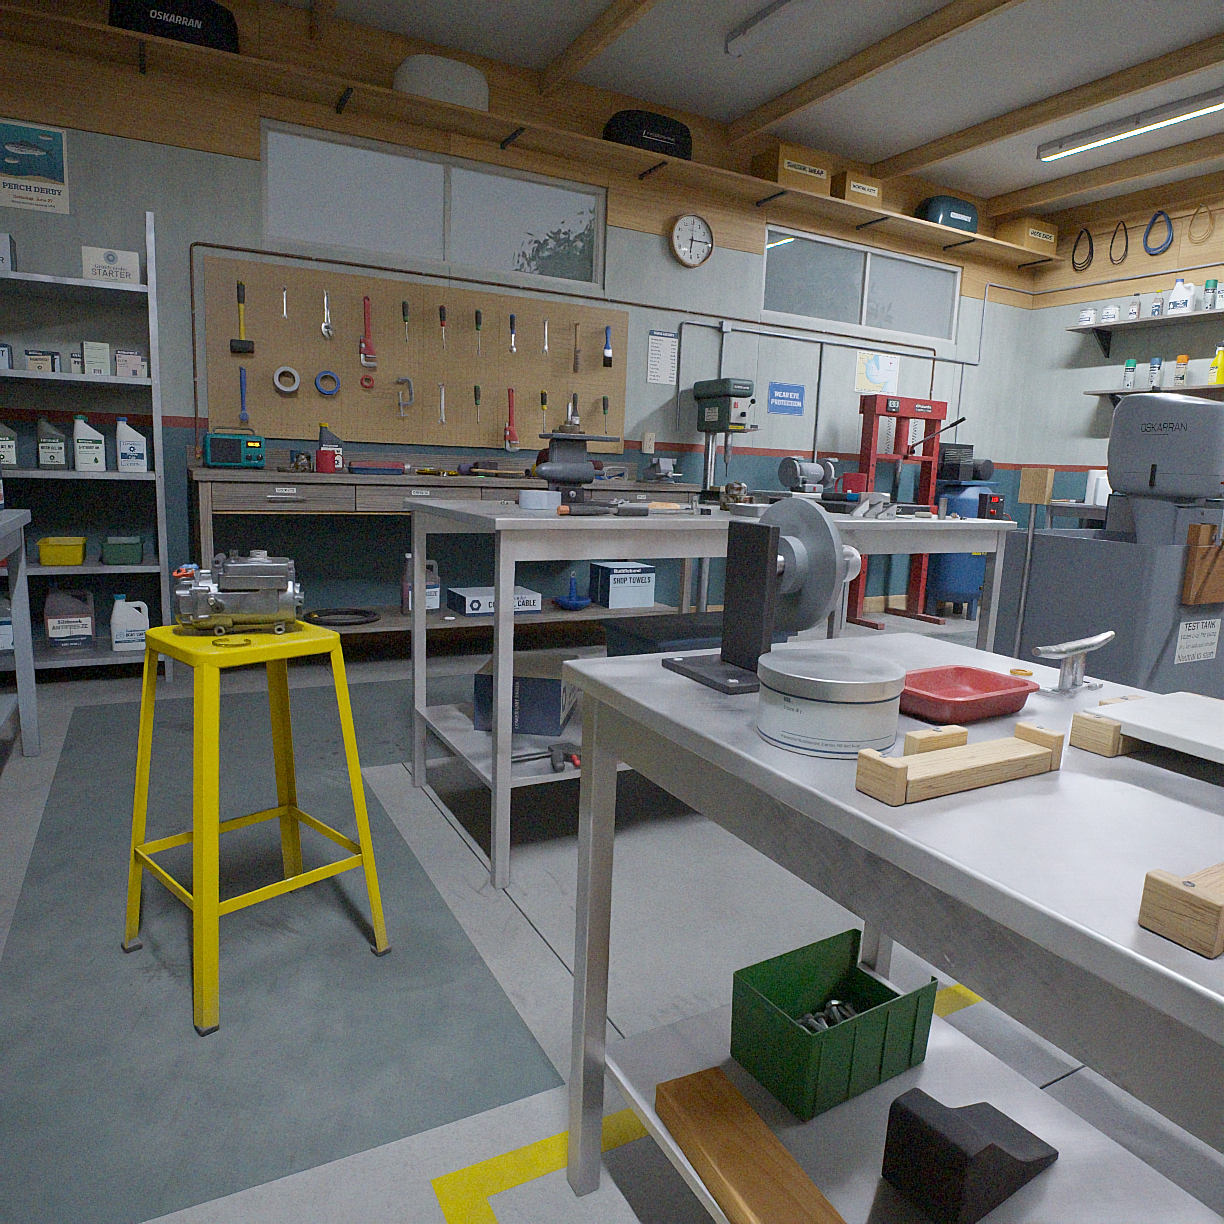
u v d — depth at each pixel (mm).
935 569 6012
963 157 5269
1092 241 5984
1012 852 549
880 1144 988
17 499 3598
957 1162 854
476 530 2516
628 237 4752
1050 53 3909
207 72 3582
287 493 3489
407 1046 1416
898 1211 895
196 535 3901
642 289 4848
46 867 1957
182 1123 1224
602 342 4763
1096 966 451
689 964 1691
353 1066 1363
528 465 4677
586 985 1077
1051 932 475
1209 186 5282
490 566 4691
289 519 4148
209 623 1502
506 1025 1482
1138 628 3063
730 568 1004
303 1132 1221
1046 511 5871
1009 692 848
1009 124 4577
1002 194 5911
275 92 3774
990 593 2627
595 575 4676
